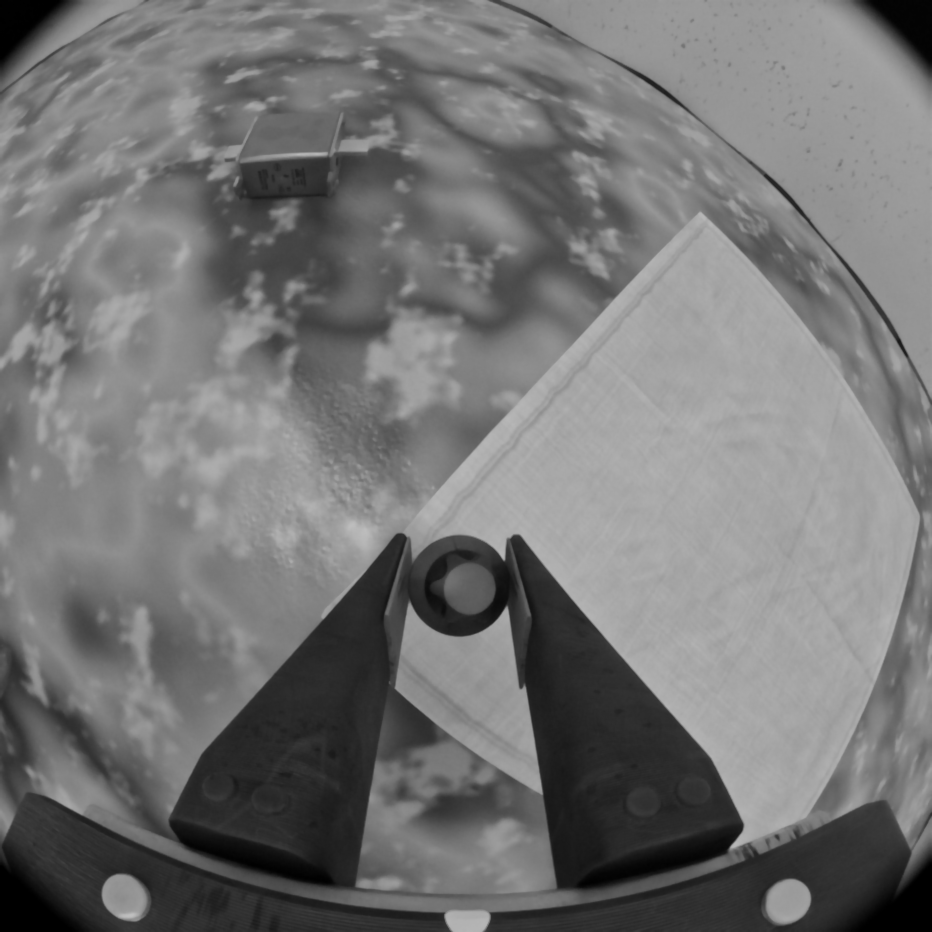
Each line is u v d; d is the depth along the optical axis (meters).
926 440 0.279
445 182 0.214
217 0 0.249
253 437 0.166
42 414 0.145
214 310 0.174
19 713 0.109
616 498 0.189
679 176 0.263
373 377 0.181
